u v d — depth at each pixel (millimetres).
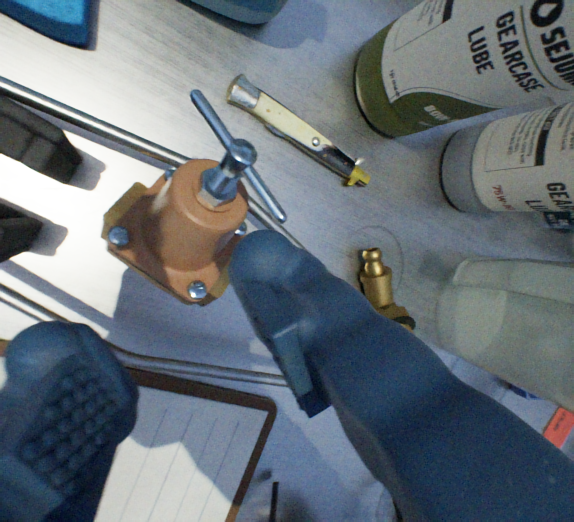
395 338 56
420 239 331
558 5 150
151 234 160
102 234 192
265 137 250
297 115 259
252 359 266
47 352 79
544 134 249
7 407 76
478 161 293
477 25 181
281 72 249
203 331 246
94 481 74
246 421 264
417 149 316
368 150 292
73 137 198
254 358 267
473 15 181
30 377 77
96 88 200
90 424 79
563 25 152
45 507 65
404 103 244
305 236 274
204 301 207
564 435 504
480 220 367
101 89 201
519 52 171
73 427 75
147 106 213
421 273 337
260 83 243
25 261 195
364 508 340
